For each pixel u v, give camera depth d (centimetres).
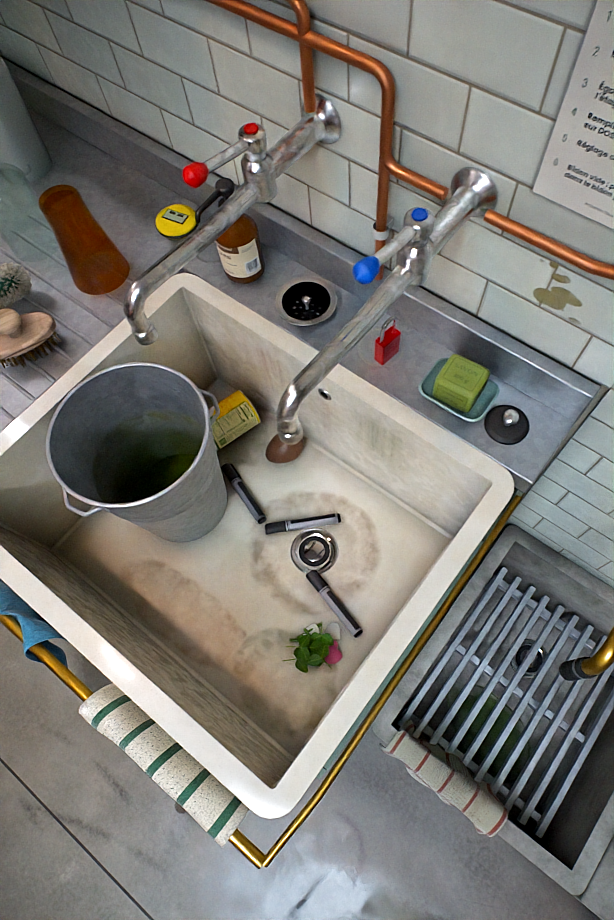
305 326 90.7
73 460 86.4
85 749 150.5
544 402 82.9
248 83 74.4
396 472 97.6
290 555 103.8
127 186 104.5
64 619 73.8
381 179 68.8
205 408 82.0
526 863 136.7
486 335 80.3
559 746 122.8
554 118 53.3
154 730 73.9
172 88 84.9
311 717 93.0
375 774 145.4
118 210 102.3
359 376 86.8
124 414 94.0
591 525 106.2
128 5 77.3
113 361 91.4
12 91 112.7
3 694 156.7
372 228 81.0
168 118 91.3
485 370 79.8
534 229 64.1
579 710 125.7
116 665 71.3
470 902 134.2
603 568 116.3
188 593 101.8
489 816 103.8
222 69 75.4
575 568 121.9
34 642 77.4
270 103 74.7
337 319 91.0
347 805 143.0
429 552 102.9
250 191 66.8
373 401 84.4
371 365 87.4
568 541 116.8
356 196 78.0
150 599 101.7
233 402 108.1
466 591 120.9
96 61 91.7
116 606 101.2
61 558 105.1
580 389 76.3
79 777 147.9
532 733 133.2
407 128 64.4
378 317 60.1
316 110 69.2
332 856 138.9
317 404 96.7
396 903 134.7
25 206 103.6
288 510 107.2
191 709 72.5
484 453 80.9
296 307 92.1
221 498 101.4
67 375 88.4
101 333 91.8
